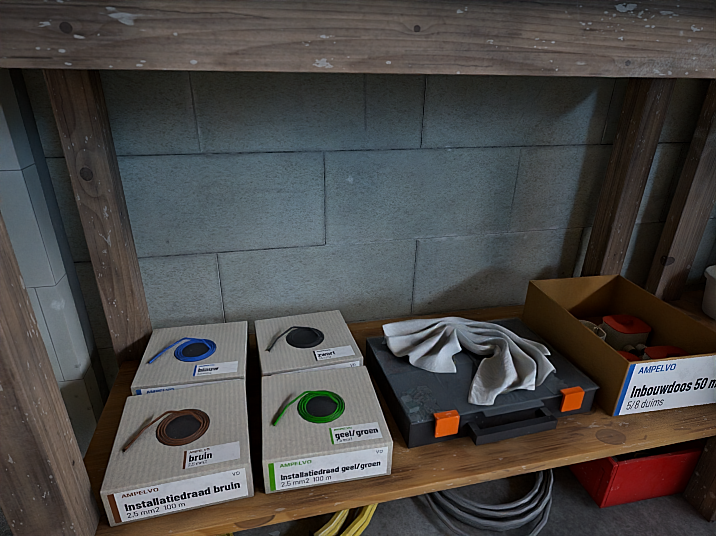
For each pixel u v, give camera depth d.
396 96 0.871
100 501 0.584
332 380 0.720
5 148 0.673
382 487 0.610
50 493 0.466
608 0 0.410
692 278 1.267
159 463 0.565
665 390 0.737
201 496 0.569
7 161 0.680
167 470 0.555
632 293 0.960
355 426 0.628
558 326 0.869
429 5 0.377
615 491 0.833
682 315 0.843
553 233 1.091
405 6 0.373
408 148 0.921
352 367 0.752
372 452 0.603
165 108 0.788
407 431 0.668
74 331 0.835
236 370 0.739
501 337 0.800
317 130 0.863
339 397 0.681
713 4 0.435
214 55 0.356
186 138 0.815
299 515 0.581
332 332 0.850
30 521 0.475
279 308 1.003
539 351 0.749
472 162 0.965
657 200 1.123
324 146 0.879
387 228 0.983
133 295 0.809
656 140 0.930
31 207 0.714
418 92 0.877
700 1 0.431
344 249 0.981
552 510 0.850
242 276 0.952
